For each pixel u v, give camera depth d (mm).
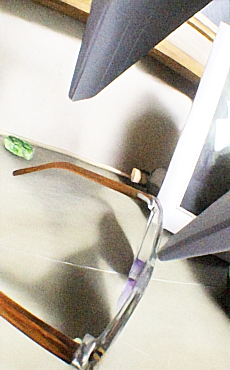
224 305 174
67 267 142
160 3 61
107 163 408
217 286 195
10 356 81
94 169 309
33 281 121
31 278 122
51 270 134
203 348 127
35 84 327
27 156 241
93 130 378
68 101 350
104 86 82
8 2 268
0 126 340
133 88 362
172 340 125
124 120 382
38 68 318
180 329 135
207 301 170
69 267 143
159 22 69
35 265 131
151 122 393
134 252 188
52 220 176
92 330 111
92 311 122
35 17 285
